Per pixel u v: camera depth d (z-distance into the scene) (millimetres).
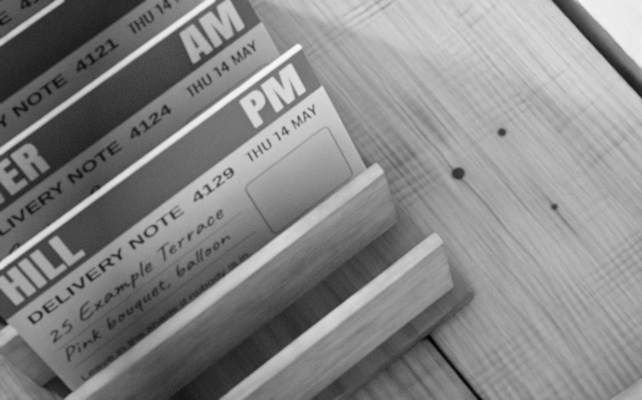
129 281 714
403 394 759
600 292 773
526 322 769
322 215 712
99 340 723
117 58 740
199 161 698
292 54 695
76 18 714
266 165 724
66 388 752
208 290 702
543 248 781
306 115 721
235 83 738
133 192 685
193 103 730
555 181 792
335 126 736
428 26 820
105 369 691
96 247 690
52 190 710
